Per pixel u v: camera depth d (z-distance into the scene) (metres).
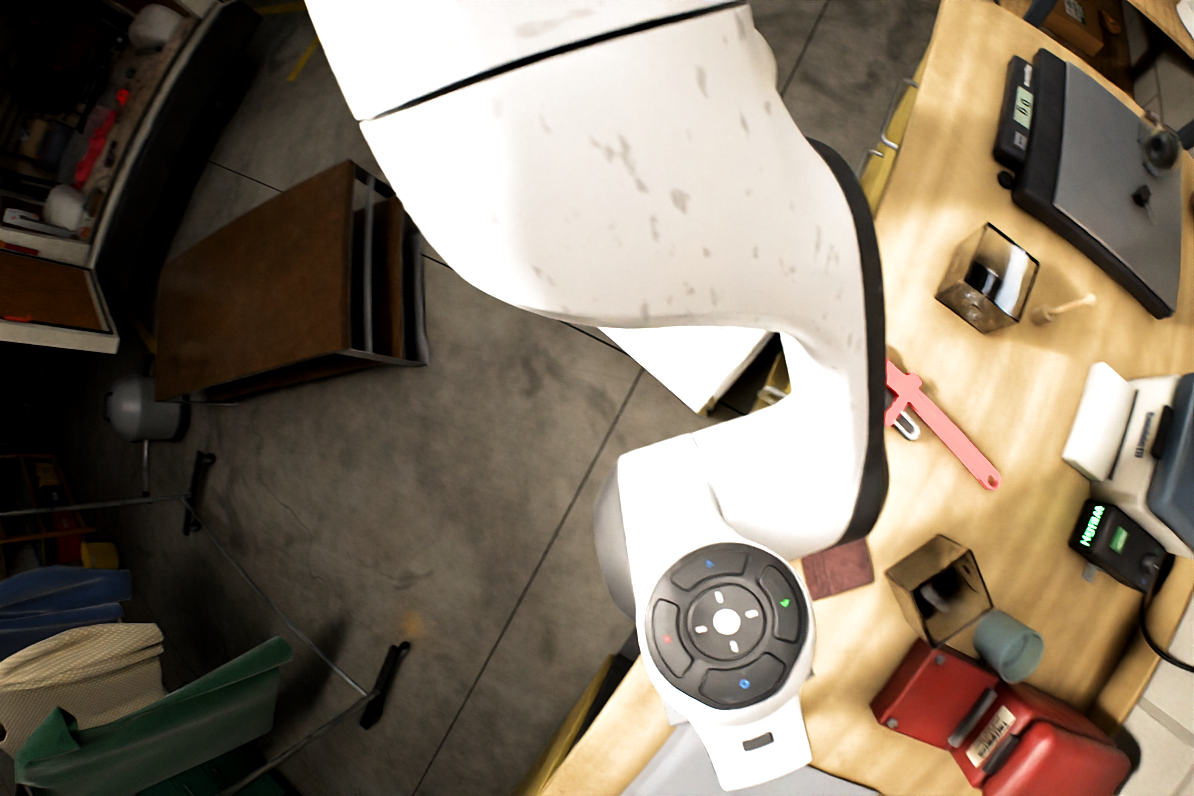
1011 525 0.414
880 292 0.152
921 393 0.437
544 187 0.089
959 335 0.440
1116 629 0.352
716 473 0.253
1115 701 0.309
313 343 1.206
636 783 0.497
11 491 2.135
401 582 1.615
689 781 0.475
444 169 0.089
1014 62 0.382
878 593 0.452
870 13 1.260
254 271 1.296
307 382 1.754
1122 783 0.220
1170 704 0.220
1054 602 0.389
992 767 0.286
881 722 0.400
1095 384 0.370
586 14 0.065
